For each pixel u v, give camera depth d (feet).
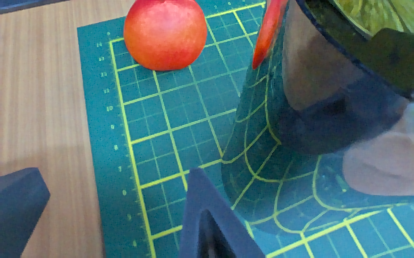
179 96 0.700
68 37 0.812
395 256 0.527
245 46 0.786
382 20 0.266
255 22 0.835
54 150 0.633
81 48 0.779
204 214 0.317
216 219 0.301
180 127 0.657
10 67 0.754
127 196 0.573
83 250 0.527
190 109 0.681
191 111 0.679
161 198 0.572
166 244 0.525
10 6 0.845
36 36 0.813
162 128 0.655
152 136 0.644
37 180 0.392
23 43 0.799
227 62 0.756
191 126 0.658
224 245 0.295
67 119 0.675
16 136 0.649
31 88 0.720
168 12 0.644
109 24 0.827
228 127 0.657
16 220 0.350
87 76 0.730
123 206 0.562
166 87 0.714
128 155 0.620
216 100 0.695
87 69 0.742
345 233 0.537
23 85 0.724
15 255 0.349
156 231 0.538
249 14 0.852
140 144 0.634
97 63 0.752
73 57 0.774
